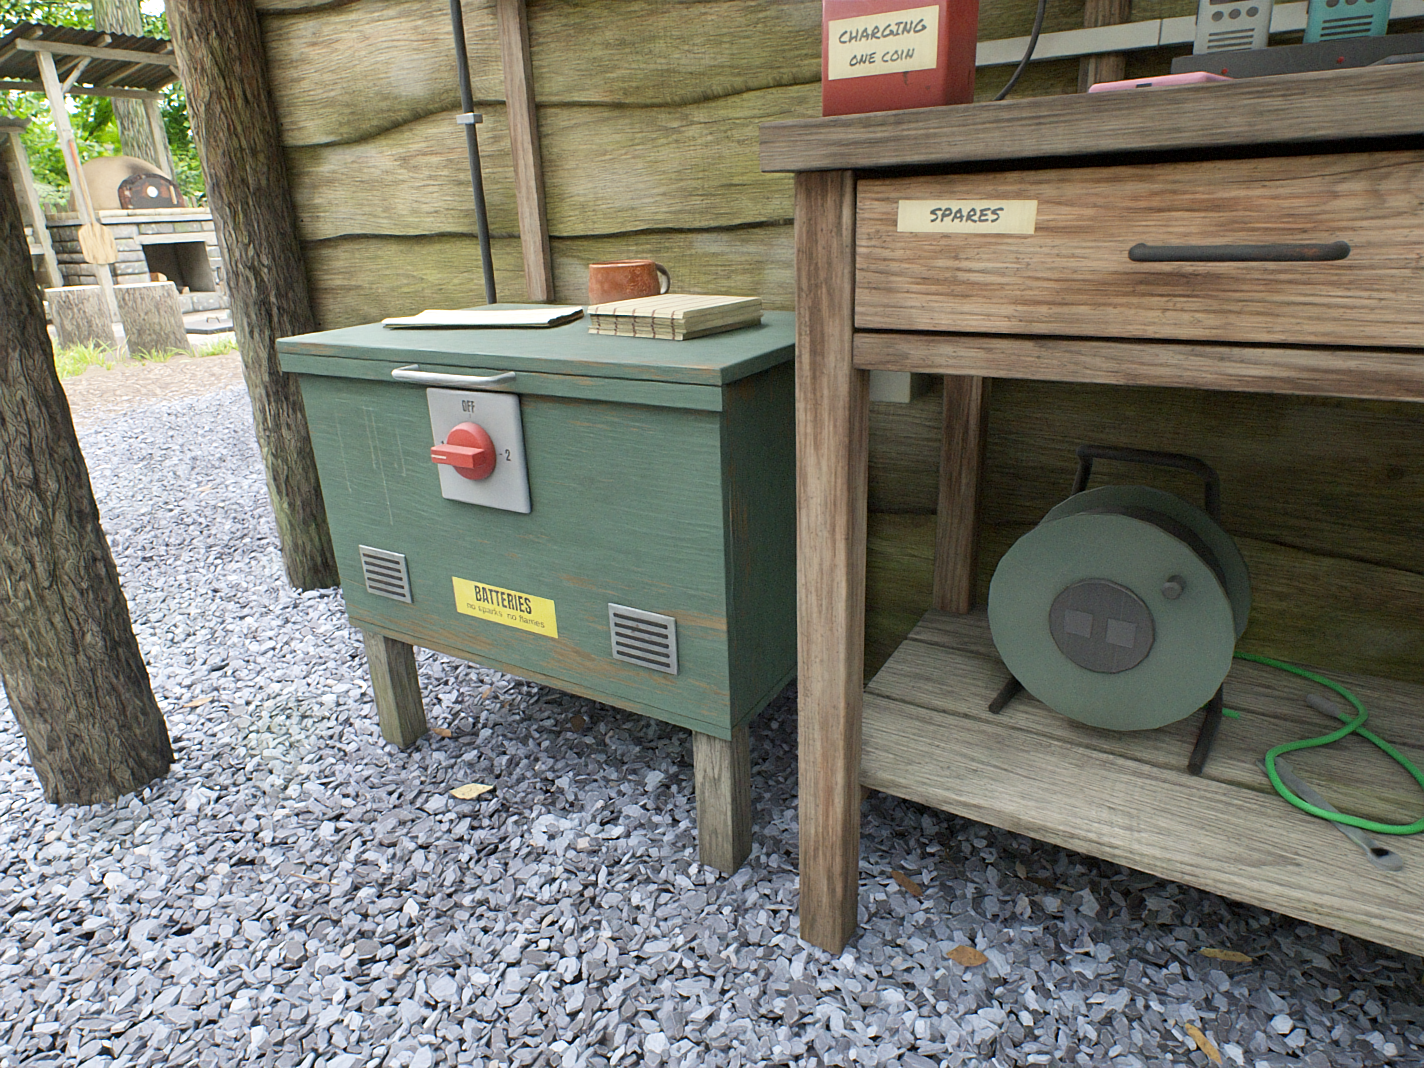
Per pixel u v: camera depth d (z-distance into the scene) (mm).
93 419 3773
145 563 2157
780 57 1182
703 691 981
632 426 913
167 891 1095
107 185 7624
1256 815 811
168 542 2275
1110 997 889
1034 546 892
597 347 969
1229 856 763
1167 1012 872
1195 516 887
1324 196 534
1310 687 1010
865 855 1094
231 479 2809
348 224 1708
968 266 653
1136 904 1006
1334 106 503
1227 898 1004
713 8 1212
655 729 1372
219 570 2079
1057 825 810
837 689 837
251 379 1797
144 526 2403
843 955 952
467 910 1039
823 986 914
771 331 1030
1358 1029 843
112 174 7649
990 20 1043
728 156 1270
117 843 1187
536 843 1139
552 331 1111
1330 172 529
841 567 792
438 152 1547
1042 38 990
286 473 1852
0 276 1052
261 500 2578
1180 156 743
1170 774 872
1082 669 901
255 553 2188
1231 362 591
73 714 1208
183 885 1100
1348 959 922
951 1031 858
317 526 1912
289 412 1816
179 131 17213
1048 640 913
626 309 1027
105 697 1224
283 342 1144
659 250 1383
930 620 1207
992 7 1038
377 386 1098
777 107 1215
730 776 1018
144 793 1270
